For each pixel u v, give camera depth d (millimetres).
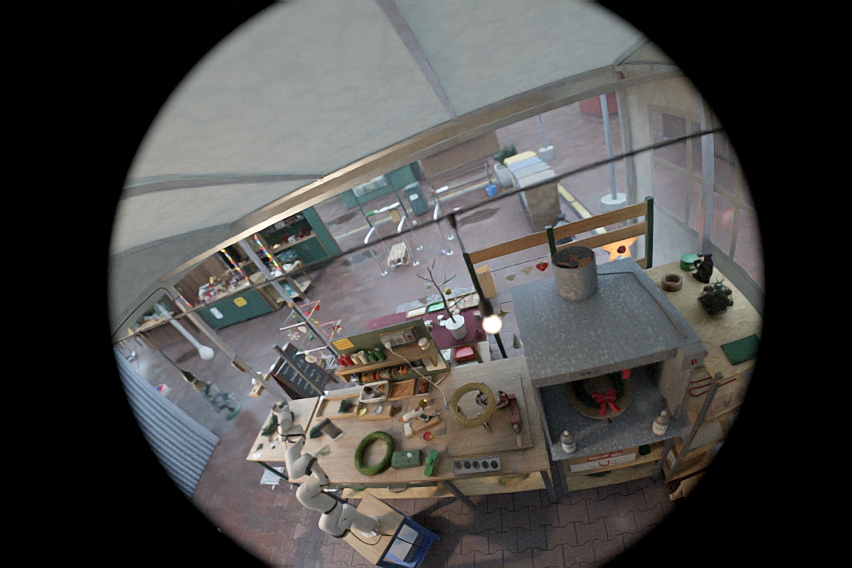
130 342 10889
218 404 3743
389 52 891
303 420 2271
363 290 5562
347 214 11688
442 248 5721
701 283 1276
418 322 1855
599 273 1373
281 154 1452
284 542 2180
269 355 4948
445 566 1723
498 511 1914
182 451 3051
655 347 1009
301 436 1493
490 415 1578
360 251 7436
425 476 1567
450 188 7321
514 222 5434
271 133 1136
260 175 1693
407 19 740
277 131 1143
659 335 1039
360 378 2116
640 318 1136
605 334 1148
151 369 6903
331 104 1109
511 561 1619
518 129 12811
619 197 4136
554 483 1926
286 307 6374
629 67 1525
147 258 1922
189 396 4883
